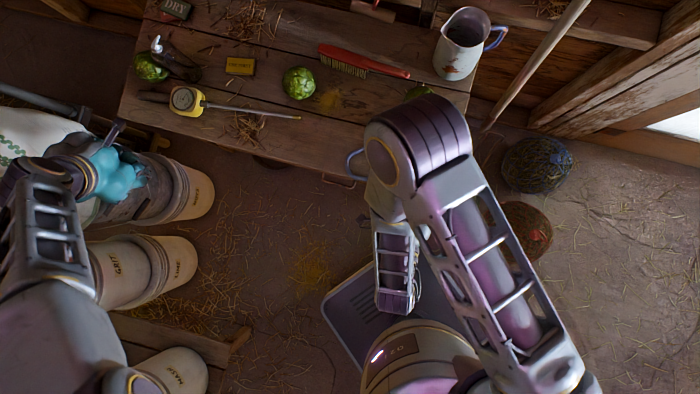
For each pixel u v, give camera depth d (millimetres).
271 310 1887
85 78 2079
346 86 1135
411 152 420
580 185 1761
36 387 302
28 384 304
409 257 656
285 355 1865
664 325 1687
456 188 440
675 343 1678
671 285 1694
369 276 1564
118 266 1371
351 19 1146
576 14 855
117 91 2054
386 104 1118
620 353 1700
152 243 1614
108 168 728
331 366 1837
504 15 979
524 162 1540
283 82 1069
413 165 429
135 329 1646
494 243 456
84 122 1439
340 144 1126
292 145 1143
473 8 920
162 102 1170
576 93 1321
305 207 1900
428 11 1048
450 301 498
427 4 1018
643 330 1696
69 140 723
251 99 1166
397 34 1127
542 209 1773
